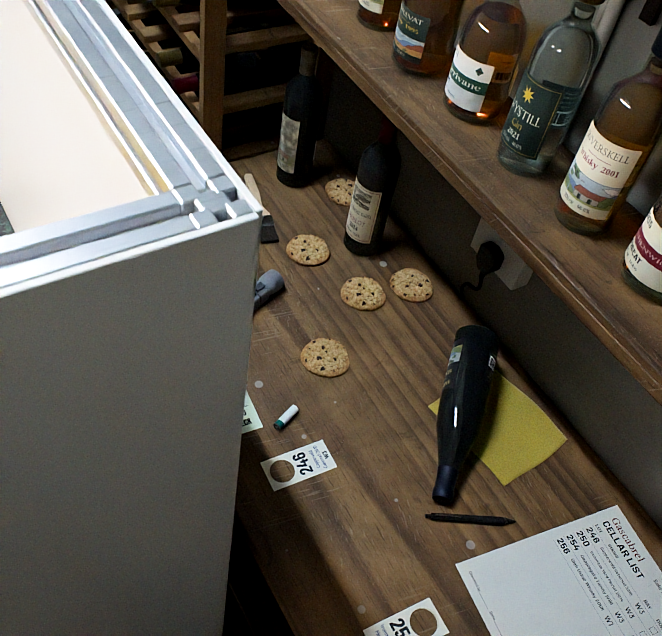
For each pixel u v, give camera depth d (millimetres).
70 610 750
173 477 665
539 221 984
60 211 1085
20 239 440
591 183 918
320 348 1300
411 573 1076
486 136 1091
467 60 1042
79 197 938
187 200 480
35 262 430
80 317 456
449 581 1075
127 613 835
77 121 816
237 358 582
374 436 1215
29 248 438
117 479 617
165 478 659
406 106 1114
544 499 1181
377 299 1392
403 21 1125
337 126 1661
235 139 1920
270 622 1412
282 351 1301
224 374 589
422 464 1193
